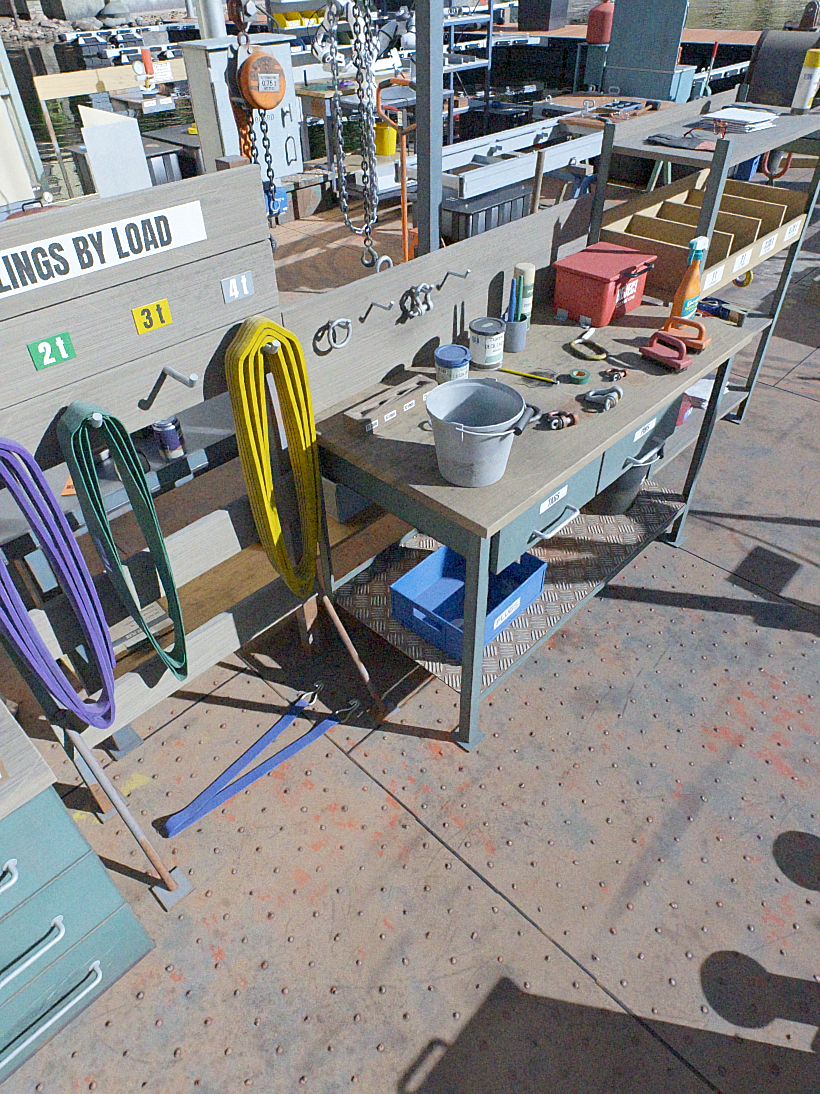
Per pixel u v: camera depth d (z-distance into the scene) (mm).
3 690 2273
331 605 2094
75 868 1325
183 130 5577
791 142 2771
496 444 1532
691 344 2088
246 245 1463
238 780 2010
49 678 1488
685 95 6991
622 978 1613
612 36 6887
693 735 2097
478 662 1866
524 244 2215
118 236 1253
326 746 2092
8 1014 1372
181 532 1672
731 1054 1500
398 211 6185
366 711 2177
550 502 1704
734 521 2852
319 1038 1536
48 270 1194
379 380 2006
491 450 1539
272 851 1853
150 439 1877
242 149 1826
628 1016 1556
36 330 1225
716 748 2063
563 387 1968
